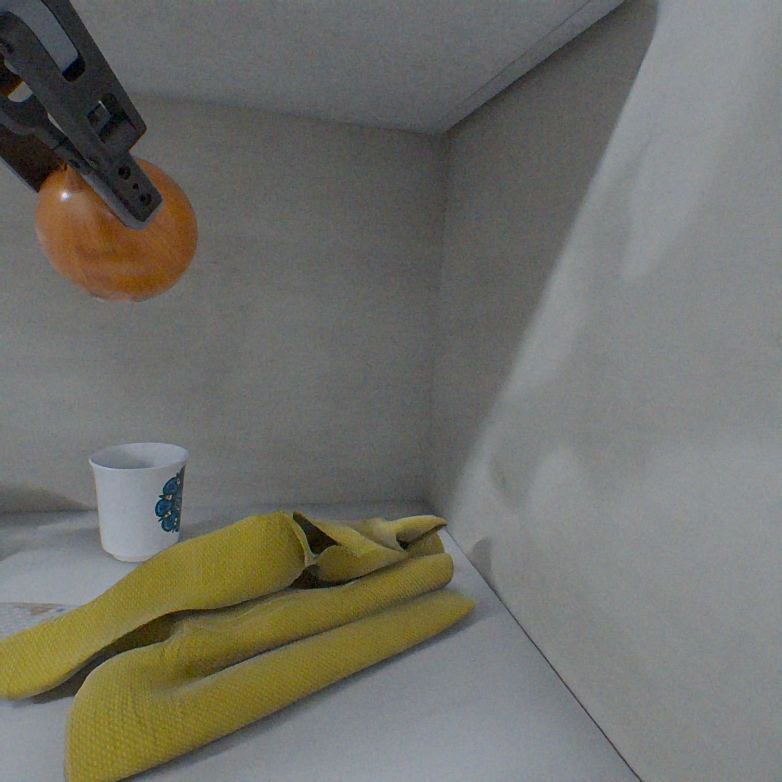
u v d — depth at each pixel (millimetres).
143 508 504
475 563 561
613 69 363
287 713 354
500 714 365
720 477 275
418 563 463
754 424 257
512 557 484
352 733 341
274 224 624
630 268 342
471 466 576
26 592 463
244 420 654
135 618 369
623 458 345
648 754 319
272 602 394
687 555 294
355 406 683
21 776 298
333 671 374
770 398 249
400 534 472
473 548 566
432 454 696
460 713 363
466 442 590
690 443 293
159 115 578
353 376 676
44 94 194
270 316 640
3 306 575
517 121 492
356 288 658
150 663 339
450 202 653
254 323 637
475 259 577
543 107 449
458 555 578
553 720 363
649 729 318
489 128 550
